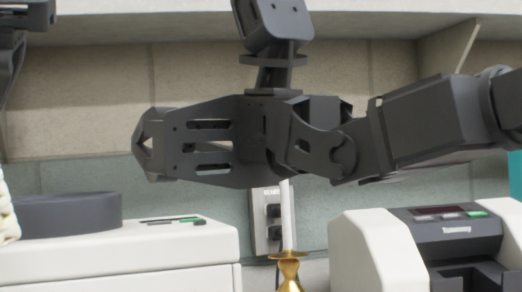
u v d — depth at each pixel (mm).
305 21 491
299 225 1320
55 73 1177
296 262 895
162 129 459
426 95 357
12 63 580
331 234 1204
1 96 566
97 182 1207
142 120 516
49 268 830
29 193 1174
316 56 1313
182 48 1239
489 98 359
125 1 956
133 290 865
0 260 810
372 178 428
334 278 1207
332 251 1206
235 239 905
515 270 1032
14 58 580
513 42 1436
